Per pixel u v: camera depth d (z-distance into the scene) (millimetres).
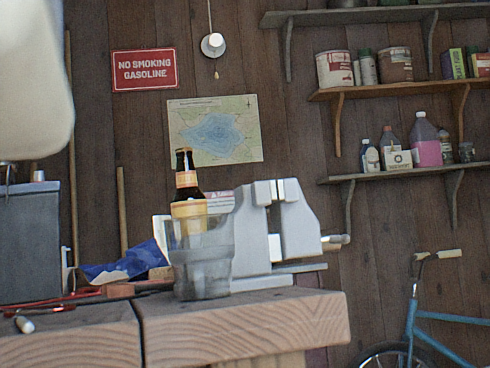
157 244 2050
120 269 1912
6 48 228
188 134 3794
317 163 3896
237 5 4019
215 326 718
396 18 4106
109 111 3743
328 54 3860
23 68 251
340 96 3795
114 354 690
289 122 3919
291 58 4008
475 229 3985
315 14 3863
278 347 725
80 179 3635
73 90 3732
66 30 3765
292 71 3991
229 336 718
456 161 4057
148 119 3773
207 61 3909
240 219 1003
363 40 4119
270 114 3909
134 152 3719
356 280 3789
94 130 3706
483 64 4015
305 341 732
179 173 1411
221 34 3961
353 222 3859
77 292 1420
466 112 4140
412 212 3937
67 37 3756
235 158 3813
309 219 1024
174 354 704
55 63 298
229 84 3903
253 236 1001
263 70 3960
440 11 4071
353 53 4088
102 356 688
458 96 4047
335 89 3762
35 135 361
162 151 3748
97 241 3582
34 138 367
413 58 4154
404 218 3920
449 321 3835
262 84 3940
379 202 3913
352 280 3785
